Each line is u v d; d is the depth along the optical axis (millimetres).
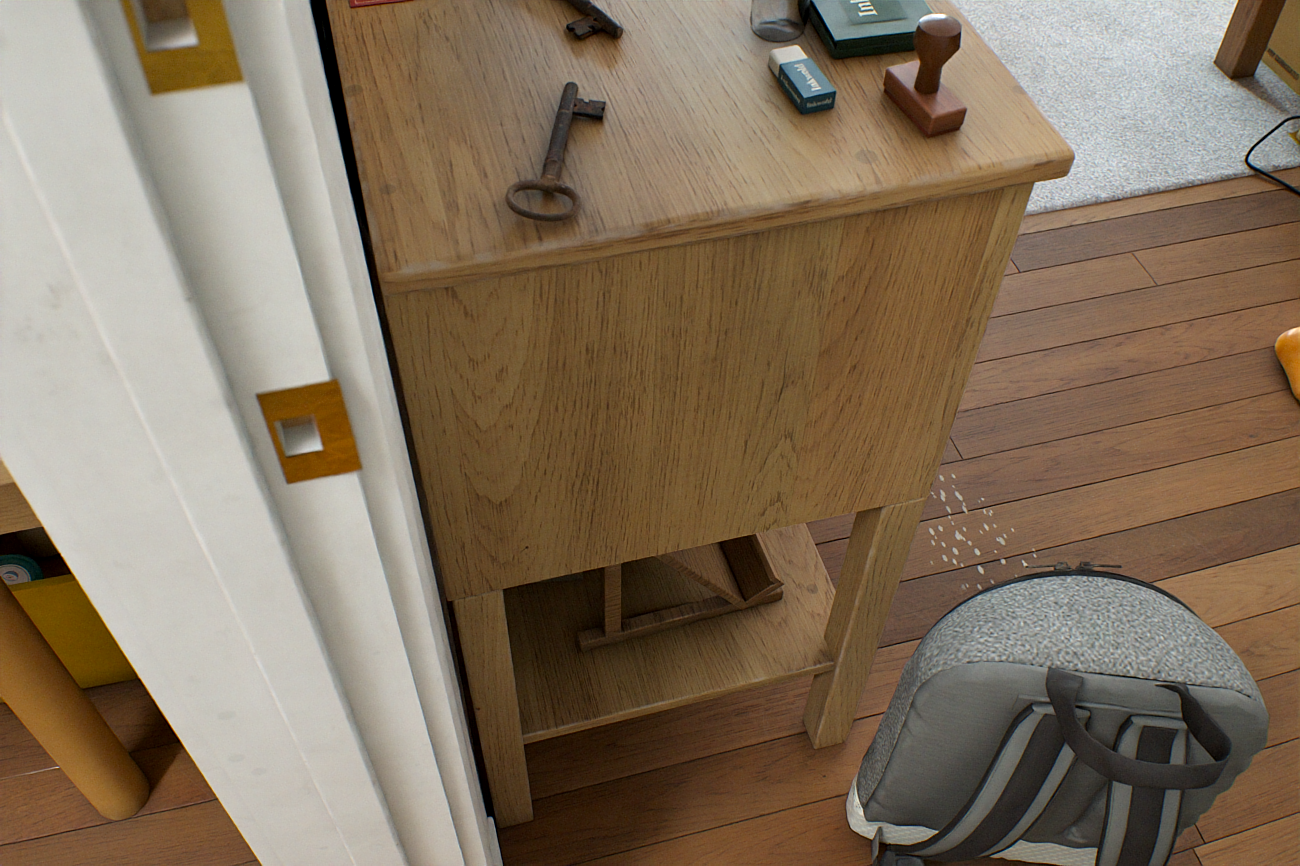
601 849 1327
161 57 363
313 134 405
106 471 493
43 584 1244
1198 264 1940
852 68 801
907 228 773
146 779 1368
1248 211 2028
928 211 766
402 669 672
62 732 1183
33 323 427
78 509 506
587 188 721
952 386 918
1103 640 981
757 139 752
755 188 721
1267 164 2103
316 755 699
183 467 487
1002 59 2305
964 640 1004
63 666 1163
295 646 607
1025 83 2254
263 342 462
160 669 622
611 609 1213
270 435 501
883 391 900
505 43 821
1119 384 1771
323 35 1987
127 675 1444
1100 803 1120
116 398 465
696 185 723
